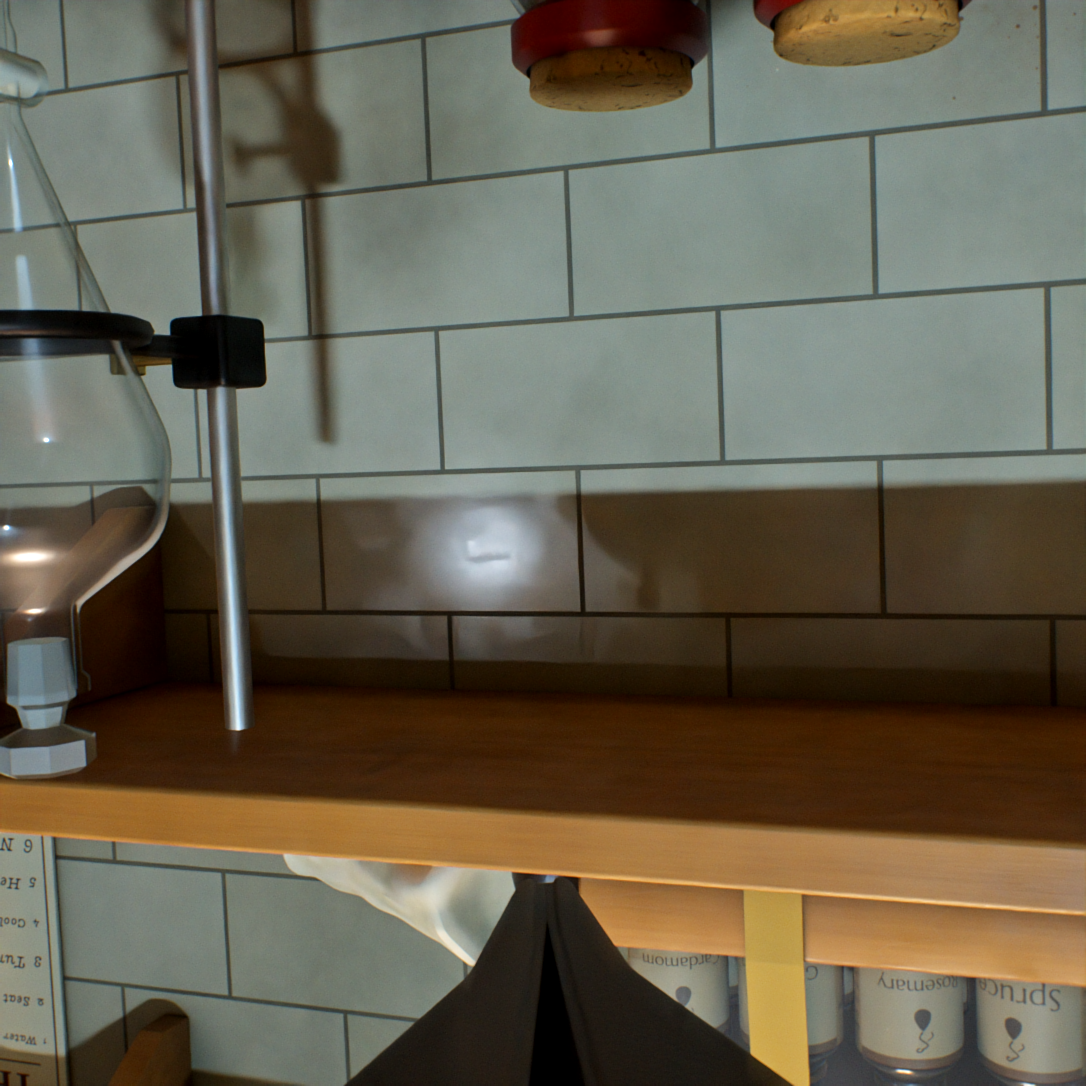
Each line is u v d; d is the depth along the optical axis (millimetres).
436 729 639
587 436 707
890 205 646
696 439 687
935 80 635
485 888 574
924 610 655
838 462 664
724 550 686
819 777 523
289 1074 800
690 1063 109
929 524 651
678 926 495
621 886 501
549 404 713
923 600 655
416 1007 767
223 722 676
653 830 479
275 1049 802
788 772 532
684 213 680
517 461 721
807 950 480
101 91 792
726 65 668
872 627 664
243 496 780
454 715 670
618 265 694
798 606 676
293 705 713
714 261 677
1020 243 628
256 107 758
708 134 673
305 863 624
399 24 725
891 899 453
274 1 750
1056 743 562
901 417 652
